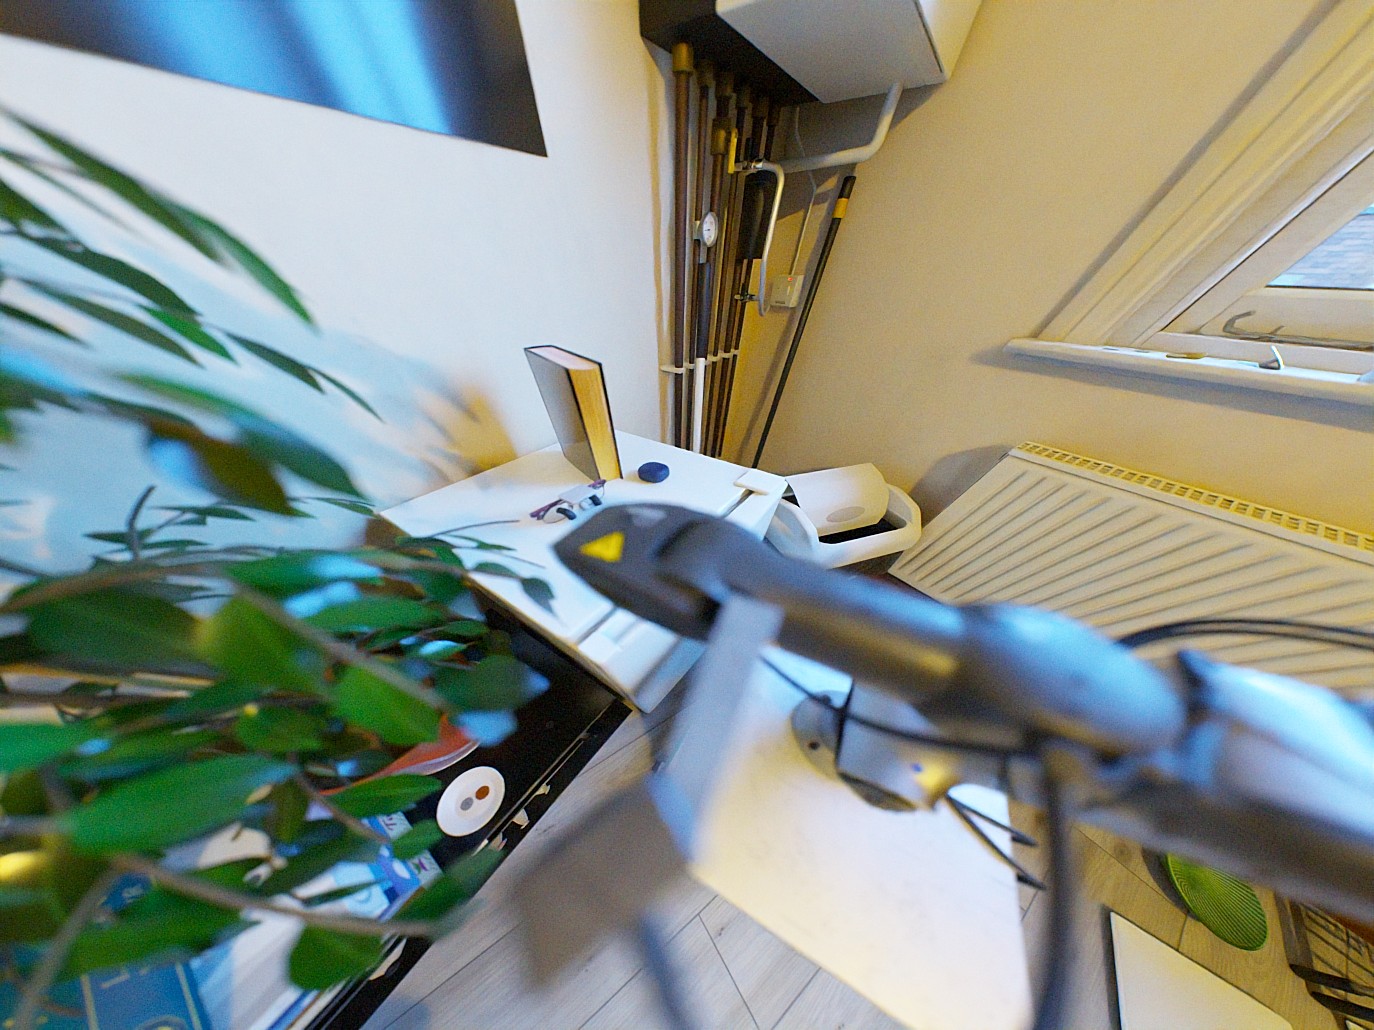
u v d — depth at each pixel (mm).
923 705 150
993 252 603
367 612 143
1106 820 173
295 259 333
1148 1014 570
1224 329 486
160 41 236
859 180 696
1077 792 182
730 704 106
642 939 69
